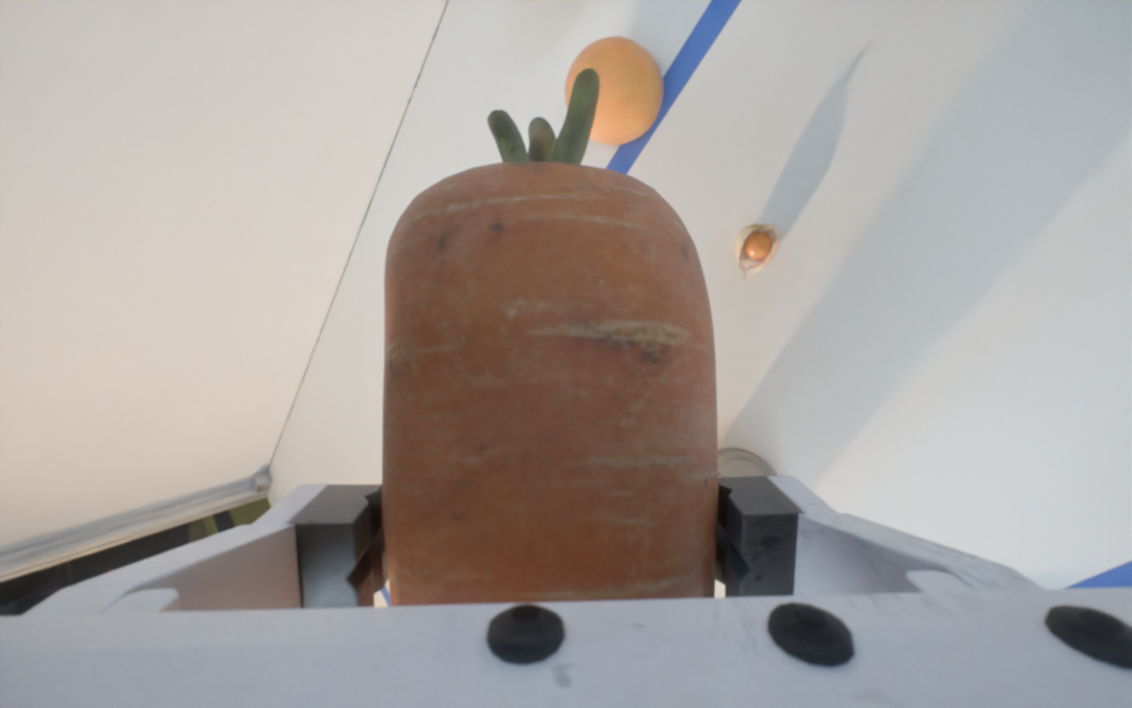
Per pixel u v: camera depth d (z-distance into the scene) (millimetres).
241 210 597
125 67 440
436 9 560
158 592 56
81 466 739
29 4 380
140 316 620
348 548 75
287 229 652
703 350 78
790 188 359
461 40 553
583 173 77
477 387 69
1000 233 292
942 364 315
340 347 793
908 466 332
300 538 74
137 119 472
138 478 829
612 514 66
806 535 75
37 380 602
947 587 56
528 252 70
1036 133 278
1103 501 276
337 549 75
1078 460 281
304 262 707
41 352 580
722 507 87
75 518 811
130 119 469
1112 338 268
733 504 81
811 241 354
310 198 639
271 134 553
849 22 327
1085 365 275
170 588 60
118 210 519
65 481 742
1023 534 299
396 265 80
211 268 629
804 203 355
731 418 404
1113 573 277
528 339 69
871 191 329
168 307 634
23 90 412
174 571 60
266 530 72
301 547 75
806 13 342
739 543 78
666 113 412
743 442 400
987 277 297
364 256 722
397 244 82
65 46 408
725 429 409
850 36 328
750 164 375
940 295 312
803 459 373
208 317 680
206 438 856
